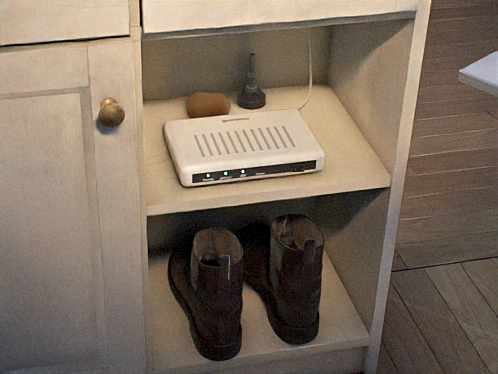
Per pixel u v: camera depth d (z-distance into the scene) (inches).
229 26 46.98
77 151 49.03
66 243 51.92
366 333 62.85
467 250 76.17
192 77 62.30
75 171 49.62
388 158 55.91
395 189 56.19
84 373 57.29
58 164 49.06
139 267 53.81
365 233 61.20
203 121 57.25
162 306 64.49
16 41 44.74
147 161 56.41
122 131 48.69
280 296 60.57
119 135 48.77
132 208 51.47
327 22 48.95
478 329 68.67
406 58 51.71
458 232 78.09
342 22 49.16
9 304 53.28
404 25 51.46
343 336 62.56
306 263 58.30
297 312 60.25
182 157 54.00
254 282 65.50
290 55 63.15
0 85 45.70
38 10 44.16
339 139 59.00
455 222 79.21
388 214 57.13
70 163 49.22
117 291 54.39
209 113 59.04
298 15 47.52
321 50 63.51
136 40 46.95
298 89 64.09
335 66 63.01
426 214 80.03
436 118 93.12
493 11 114.23
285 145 55.26
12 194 49.40
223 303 57.85
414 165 86.14
